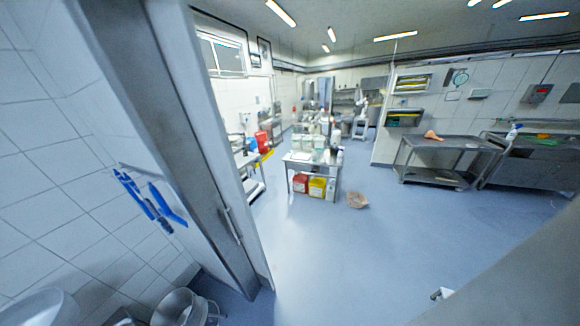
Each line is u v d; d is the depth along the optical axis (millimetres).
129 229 947
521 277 283
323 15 3419
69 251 712
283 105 6031
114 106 469
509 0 2945
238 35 3259
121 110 461
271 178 3228
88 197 762
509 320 287
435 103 2263
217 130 543
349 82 7739
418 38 5896
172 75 497
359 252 1634
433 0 3082
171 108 511
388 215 2032
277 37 4581
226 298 1377
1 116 509
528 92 1753
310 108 5941
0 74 493
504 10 3739
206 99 487
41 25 418
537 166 1789
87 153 742
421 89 2250
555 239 242
